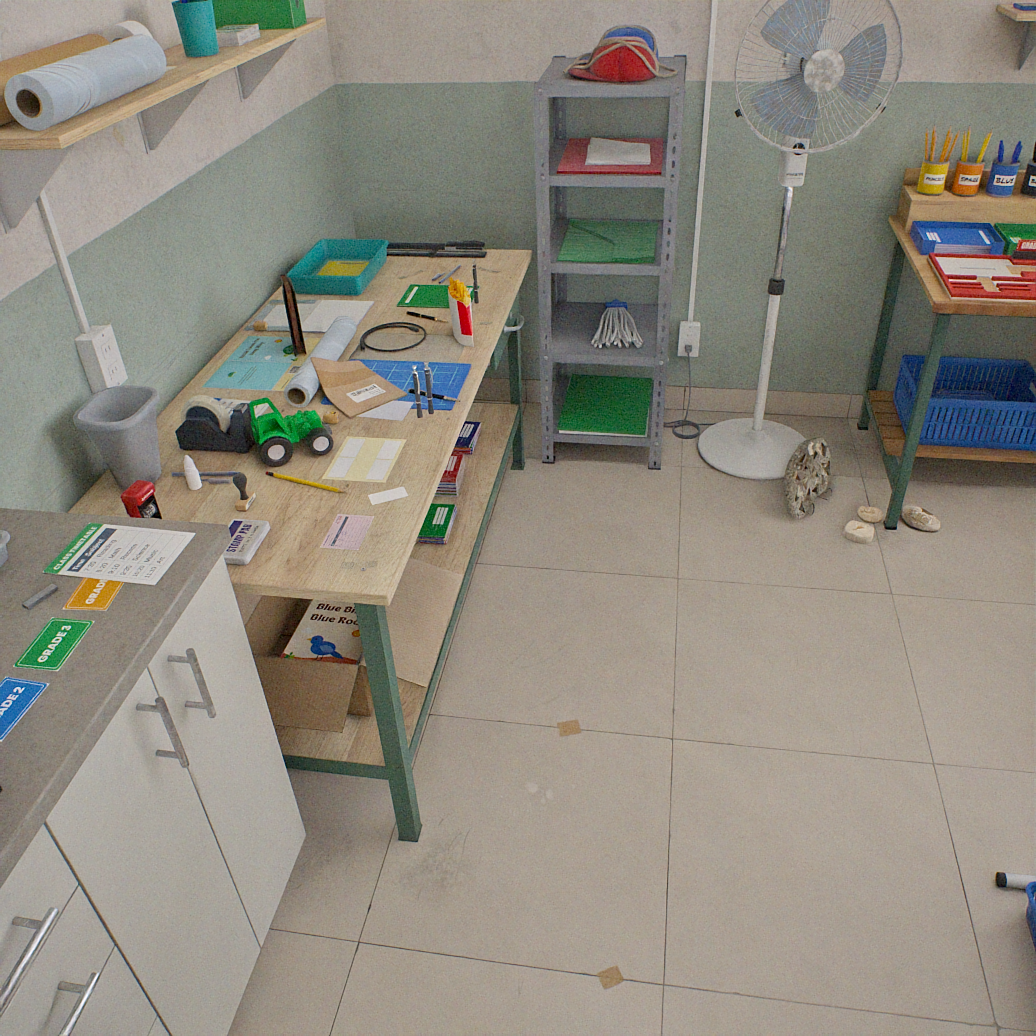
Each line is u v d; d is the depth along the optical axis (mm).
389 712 1721
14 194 1490
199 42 1822
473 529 2470
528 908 1831
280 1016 1672
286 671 1859
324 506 1694
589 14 2694
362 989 1708
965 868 1860
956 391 2993
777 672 2328
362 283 2505
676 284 3148
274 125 2518
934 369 2461
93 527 1408
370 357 2193
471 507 2554
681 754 2129
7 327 1546
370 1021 1659
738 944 1752
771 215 2956
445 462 1821
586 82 2449
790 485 2752
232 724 1509
